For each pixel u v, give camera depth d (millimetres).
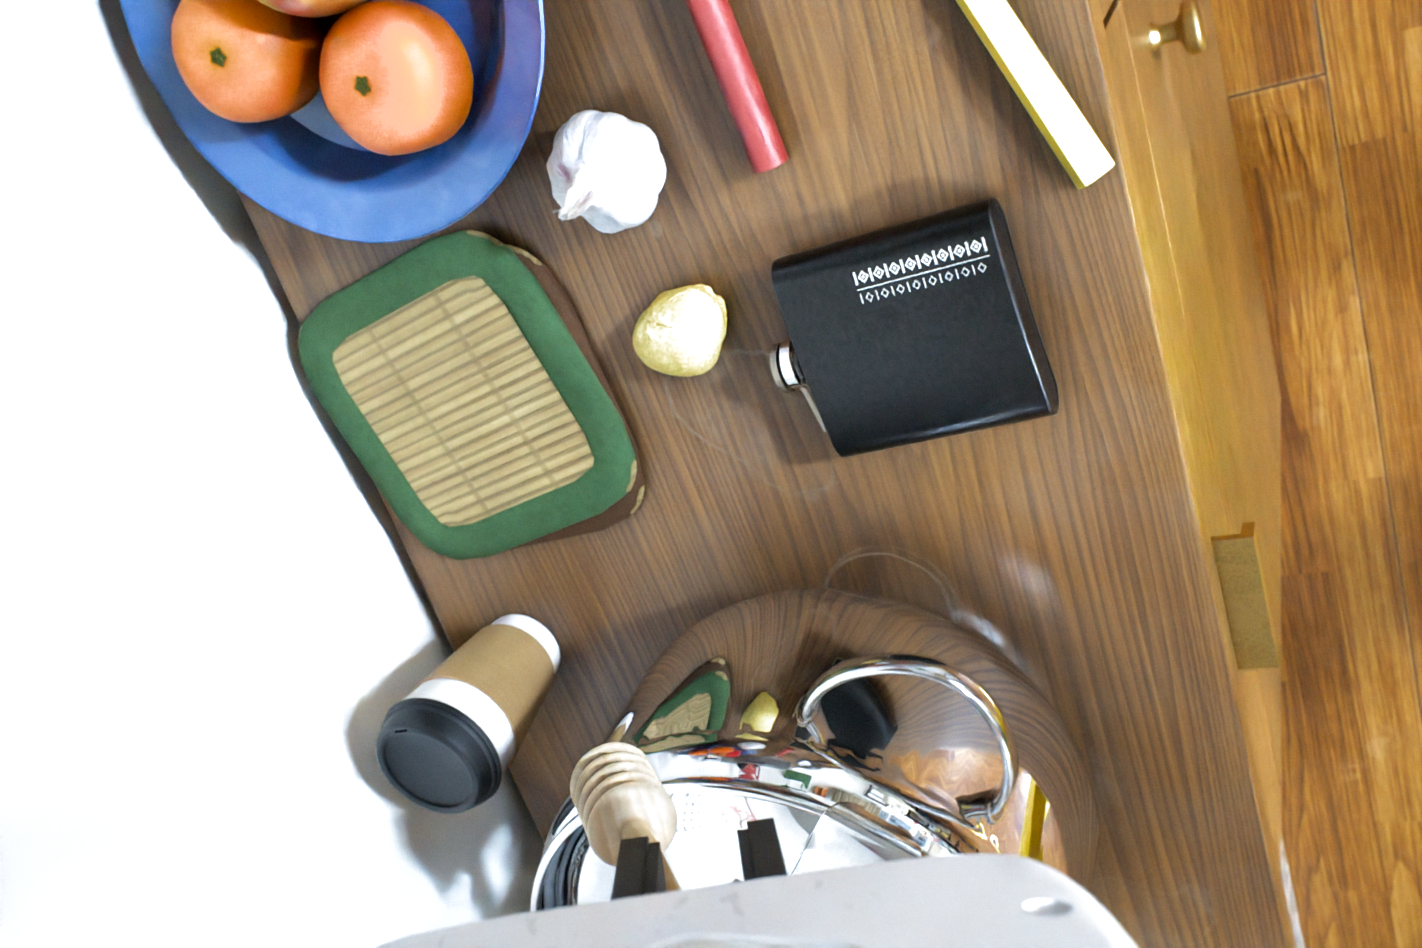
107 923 563
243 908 627
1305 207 1296
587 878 571
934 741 532
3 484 547
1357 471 1401
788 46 531
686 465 645
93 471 585
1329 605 1483
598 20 553
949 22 505
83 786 561
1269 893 645
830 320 555
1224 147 1104
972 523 605
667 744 537
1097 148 499
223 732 630
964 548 613
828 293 550
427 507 704
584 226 602
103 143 613
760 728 527
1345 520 1430
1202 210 878
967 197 535
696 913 164
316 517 702
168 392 627
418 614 764
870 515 622
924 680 558
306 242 661
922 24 509
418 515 709
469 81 560
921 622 589
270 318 692
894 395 561
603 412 635
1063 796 565
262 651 658
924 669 495
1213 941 671
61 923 544
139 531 603
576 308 624
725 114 554
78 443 581
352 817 697
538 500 675
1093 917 151
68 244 589
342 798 693
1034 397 541
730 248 582
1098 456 568
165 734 601
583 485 660
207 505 639
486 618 741
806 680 550
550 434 653
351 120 551
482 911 780
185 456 631
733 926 158
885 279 538
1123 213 517
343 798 693
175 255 642
